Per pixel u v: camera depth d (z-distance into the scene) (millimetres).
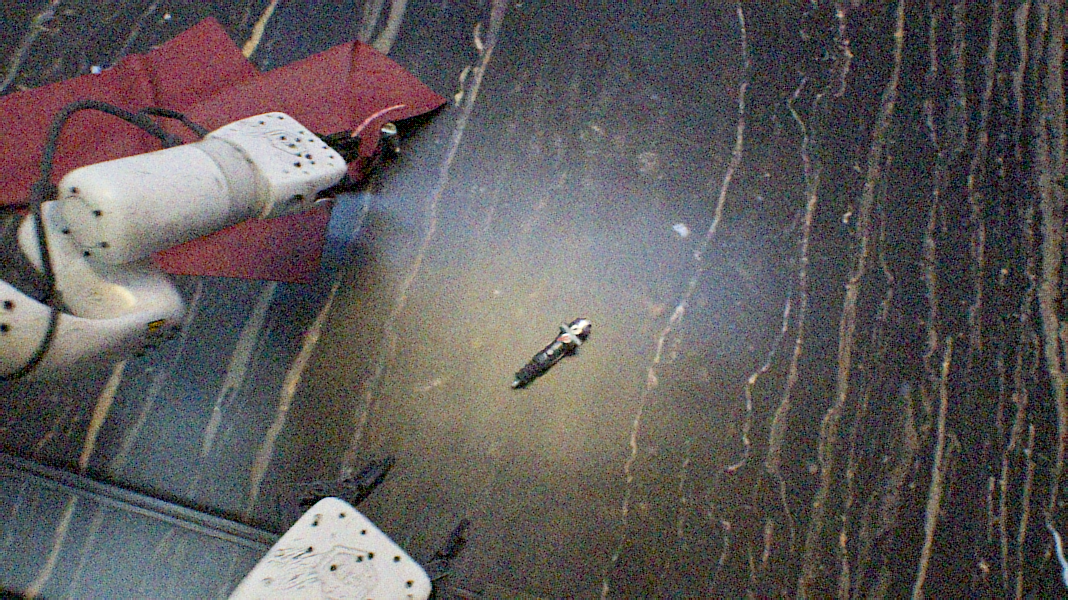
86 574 696
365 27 896
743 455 748
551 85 878
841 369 779
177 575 698
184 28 888
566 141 855
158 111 603
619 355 777
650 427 754
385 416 750
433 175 836
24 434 735
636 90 879
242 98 848
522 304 792
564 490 732
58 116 491
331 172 642
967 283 813
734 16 916
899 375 778
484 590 677
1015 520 735
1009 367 784
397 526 718
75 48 875
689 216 829
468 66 883
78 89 856
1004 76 899
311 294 789
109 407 746
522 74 881
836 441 755
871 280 811
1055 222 839
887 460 750
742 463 745
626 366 773
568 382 766
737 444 751
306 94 858
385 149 845
